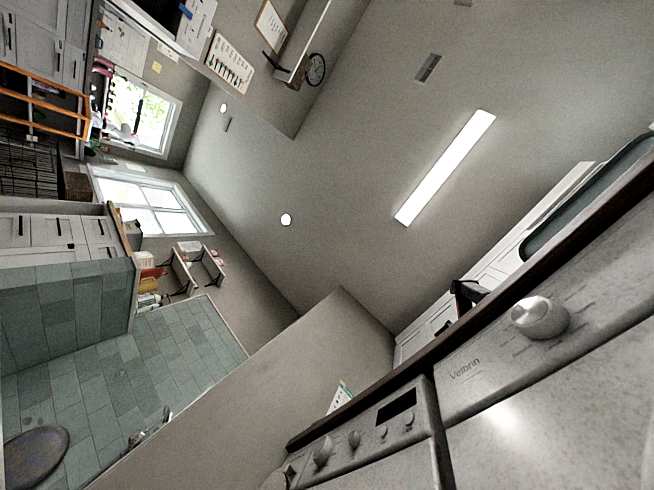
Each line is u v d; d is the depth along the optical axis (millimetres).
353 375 1092
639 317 149
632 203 226
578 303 201
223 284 2030
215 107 3052
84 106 1801
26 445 605
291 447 600
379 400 434
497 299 313
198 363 1261
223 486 469
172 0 754
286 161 2327
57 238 940
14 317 633
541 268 281
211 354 1363
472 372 264
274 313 2128
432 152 1542
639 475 99
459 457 195
